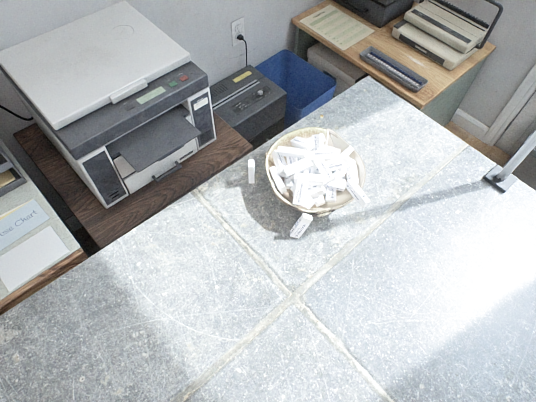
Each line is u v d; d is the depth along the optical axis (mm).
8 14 1070
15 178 1013
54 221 956
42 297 786
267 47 1924
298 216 912
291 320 782
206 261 842
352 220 913
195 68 1080
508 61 1851
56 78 995
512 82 1892
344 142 957
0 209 967
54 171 1204
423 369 743
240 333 764
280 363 738
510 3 1707
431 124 1089
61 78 996
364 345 762
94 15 1143
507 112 1981
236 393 708
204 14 1531
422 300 816
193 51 1611
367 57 1745
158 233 873
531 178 1612
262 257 853
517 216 938
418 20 1764
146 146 1040
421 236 897
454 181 986
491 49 1820
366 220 914
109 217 1126
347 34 1832
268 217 907
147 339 751
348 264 852
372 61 1715
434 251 878
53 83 985
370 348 760
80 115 953
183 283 814
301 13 1910
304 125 1067
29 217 956
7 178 1004
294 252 862
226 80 1675
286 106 1803
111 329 758
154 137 1058
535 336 786
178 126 1083
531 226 924
